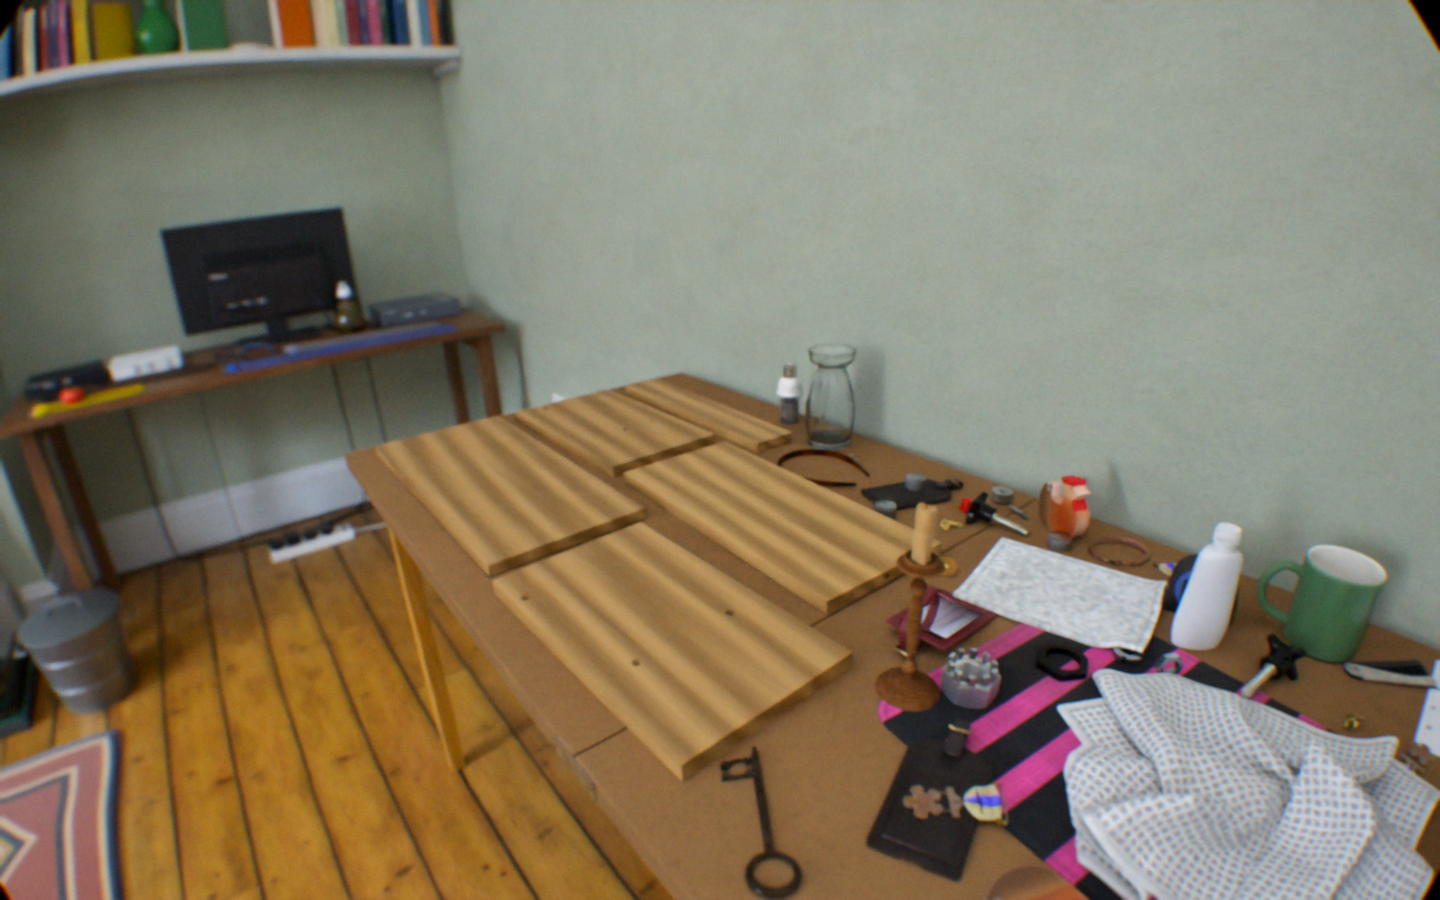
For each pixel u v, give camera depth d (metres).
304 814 1.388
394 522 0.997
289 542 2.360
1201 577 0.657
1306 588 0.653
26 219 1.829
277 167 2.248
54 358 1.989
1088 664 0.673
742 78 1.298
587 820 1.390
